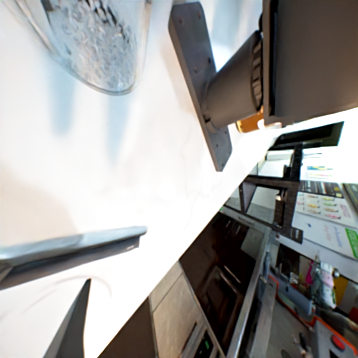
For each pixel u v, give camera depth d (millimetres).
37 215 53
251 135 283
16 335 52
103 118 68
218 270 956
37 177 52
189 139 123
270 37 63
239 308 711
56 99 54
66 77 55
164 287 980
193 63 104
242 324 636
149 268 103
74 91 58
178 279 1005
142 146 87
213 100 104
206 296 821
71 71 56
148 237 99
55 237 58
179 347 652
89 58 55
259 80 73
